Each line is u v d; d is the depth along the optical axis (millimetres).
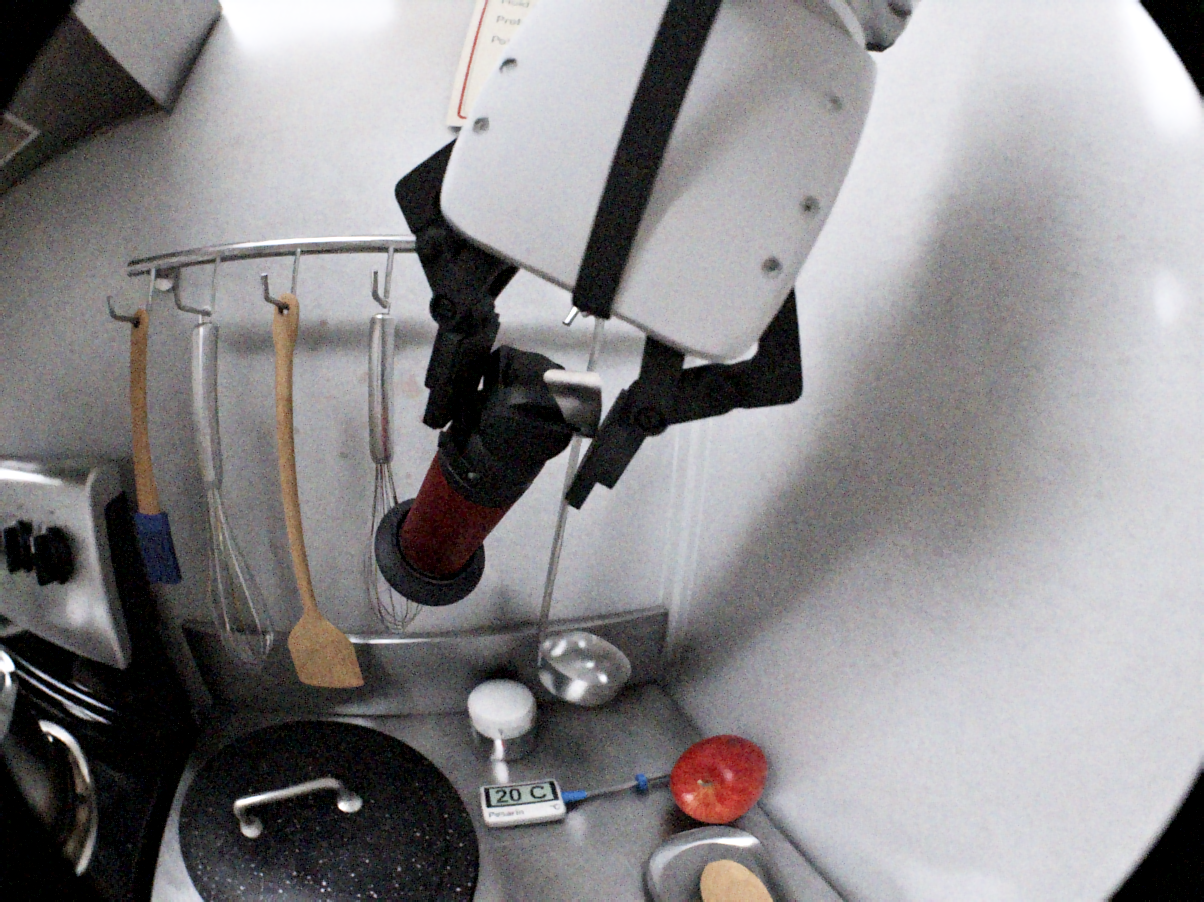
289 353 220
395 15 230
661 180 86
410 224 120
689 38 61
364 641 313
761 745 293
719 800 221
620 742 340
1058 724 81
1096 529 91
